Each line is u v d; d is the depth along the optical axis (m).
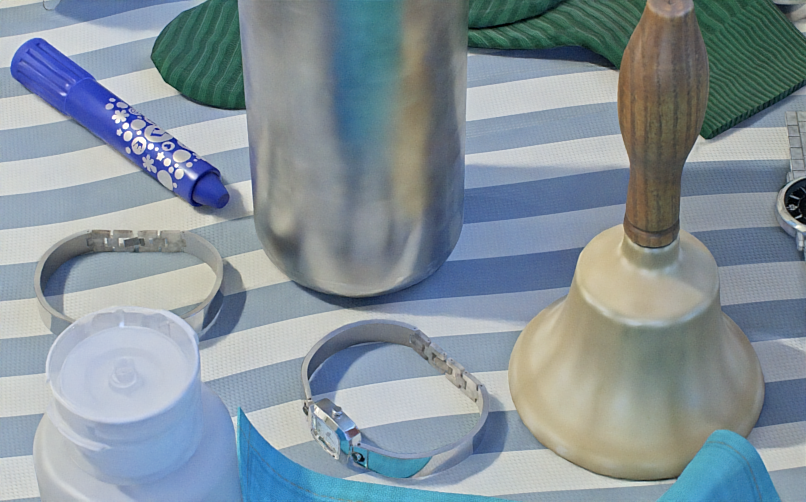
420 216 0.719
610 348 0.677
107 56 0.834
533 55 0.833
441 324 0.738
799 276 0.752
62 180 0.787
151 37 0.842
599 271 0.676
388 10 0.650
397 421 0.708
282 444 0.702
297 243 0.727
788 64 0.820
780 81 0.815
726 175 0.787
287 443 0.702
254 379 0.721
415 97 0.680
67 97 0.798
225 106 0.812
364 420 0.709
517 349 0.721
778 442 0.701
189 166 0.769
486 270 0.755
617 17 0.837
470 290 0.748
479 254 0.760
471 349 0.730
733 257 0.758
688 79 0.612
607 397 0.686
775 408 0.711
